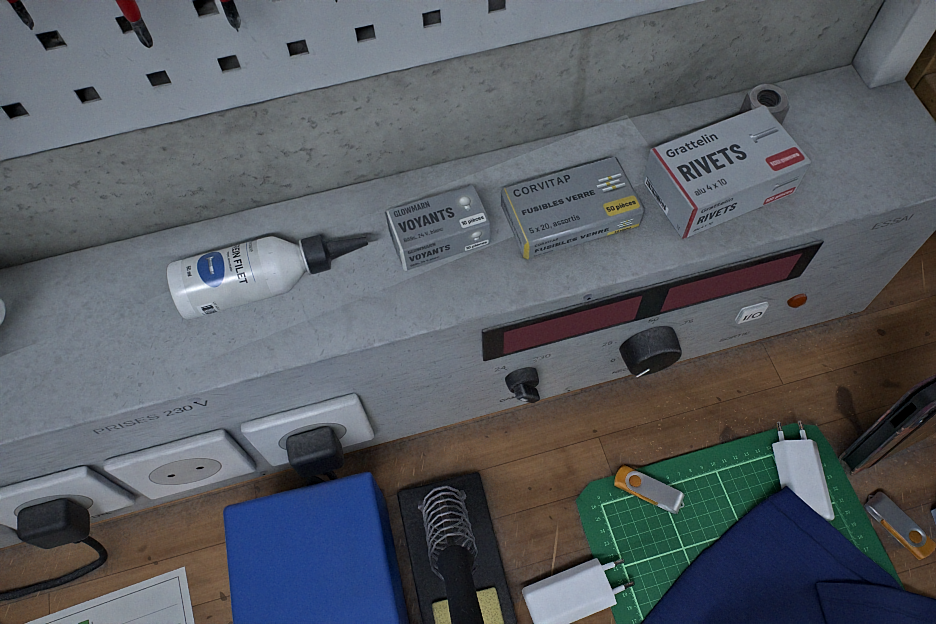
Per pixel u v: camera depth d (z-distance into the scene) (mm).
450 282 517
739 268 545
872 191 541
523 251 515
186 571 622
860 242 572
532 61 505
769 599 583
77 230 525
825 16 545
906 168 549
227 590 614
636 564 611
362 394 563
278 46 423
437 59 462
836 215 533
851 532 617
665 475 643
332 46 433
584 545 622
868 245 580
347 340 500
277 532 550
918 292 718
